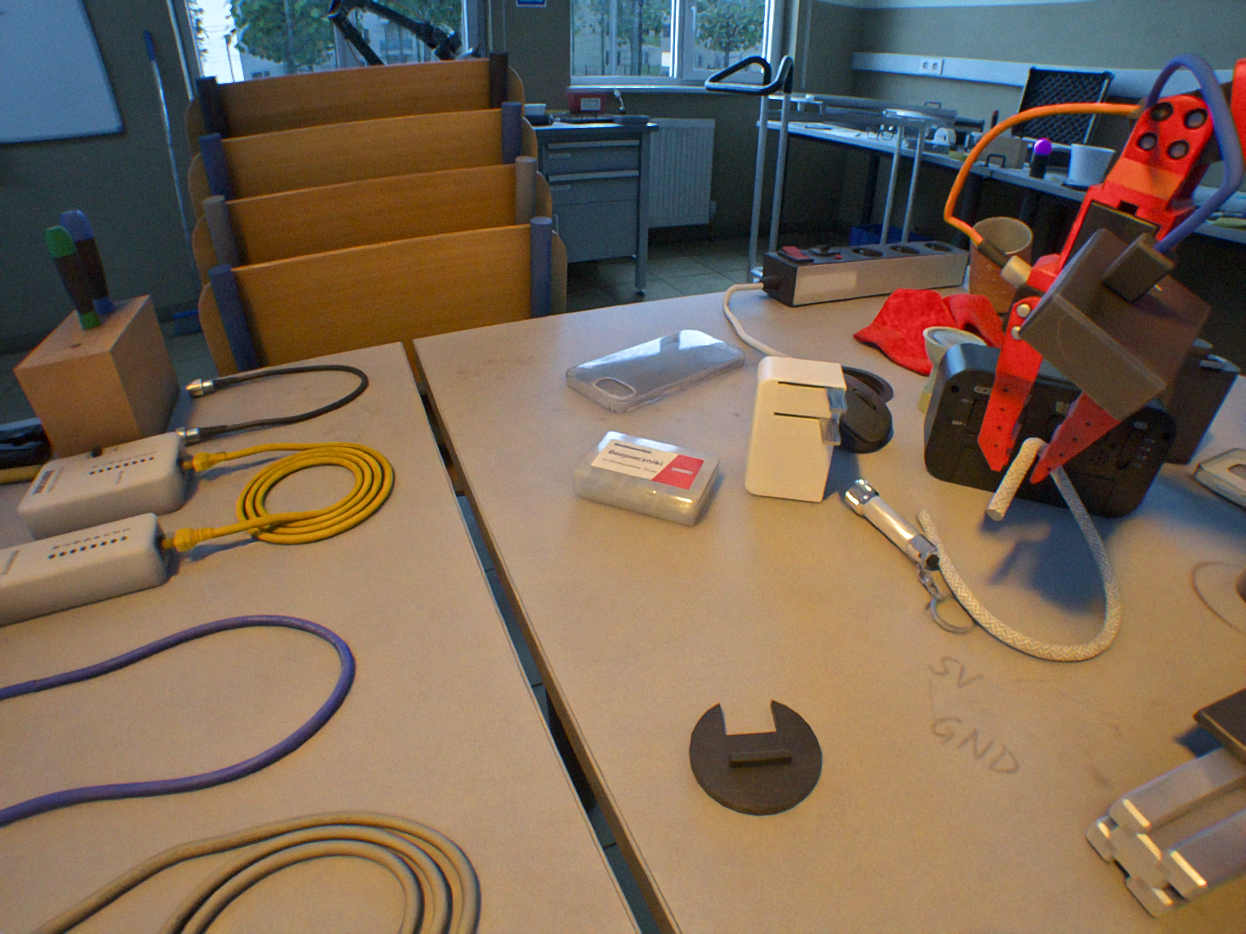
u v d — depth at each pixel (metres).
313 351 0.613
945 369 0.380
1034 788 0.216
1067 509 0.371
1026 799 0.213
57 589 0.276
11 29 1.939
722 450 0.428
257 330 0.572
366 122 0.590
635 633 0.293
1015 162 2.155
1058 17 2.372
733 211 3.737
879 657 0.278
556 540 0.349
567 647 0.286
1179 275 2.212
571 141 2.403
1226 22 1.888
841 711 0.254
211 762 0.222
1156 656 0.267
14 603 0.268
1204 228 1.455
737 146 3.524
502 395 0.491
